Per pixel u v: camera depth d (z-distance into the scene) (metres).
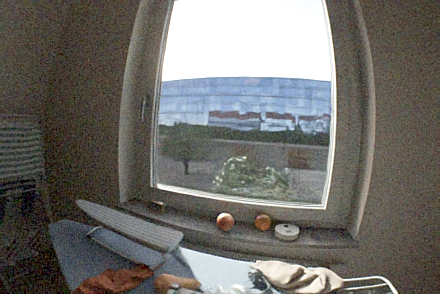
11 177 0.592
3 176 0.538
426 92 0.486
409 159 0.534
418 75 0.495
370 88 0.613
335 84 0.724
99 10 0.996
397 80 0.538
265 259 0.665
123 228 0.469
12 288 0.474
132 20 0.892
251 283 0.402
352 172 0.730
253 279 0.398
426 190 0.497
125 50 0.903
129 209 0.885
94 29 1.001
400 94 0.538
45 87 1.186
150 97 0.976
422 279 0.447
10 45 0.717
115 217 0.525
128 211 0.877
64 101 1.102
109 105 0.939
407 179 0.537
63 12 1.129
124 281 0.333
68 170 1.103
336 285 0.341
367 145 0.648
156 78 0.974
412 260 0.495
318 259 0.659
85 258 0.390
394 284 0.518
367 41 0.577
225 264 0.488
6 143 0.565
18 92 0.914
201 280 0.409
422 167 0.508
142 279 0.368
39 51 1.027
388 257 0.550
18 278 0.601
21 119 0.982
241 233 0.758
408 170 0.536
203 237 0.805
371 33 0.557
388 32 0.527
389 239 0.556
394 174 0.560
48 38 1.077
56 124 1.148
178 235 0.483
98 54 0.976
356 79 0.706
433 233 0.460
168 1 0.944
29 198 0.699
